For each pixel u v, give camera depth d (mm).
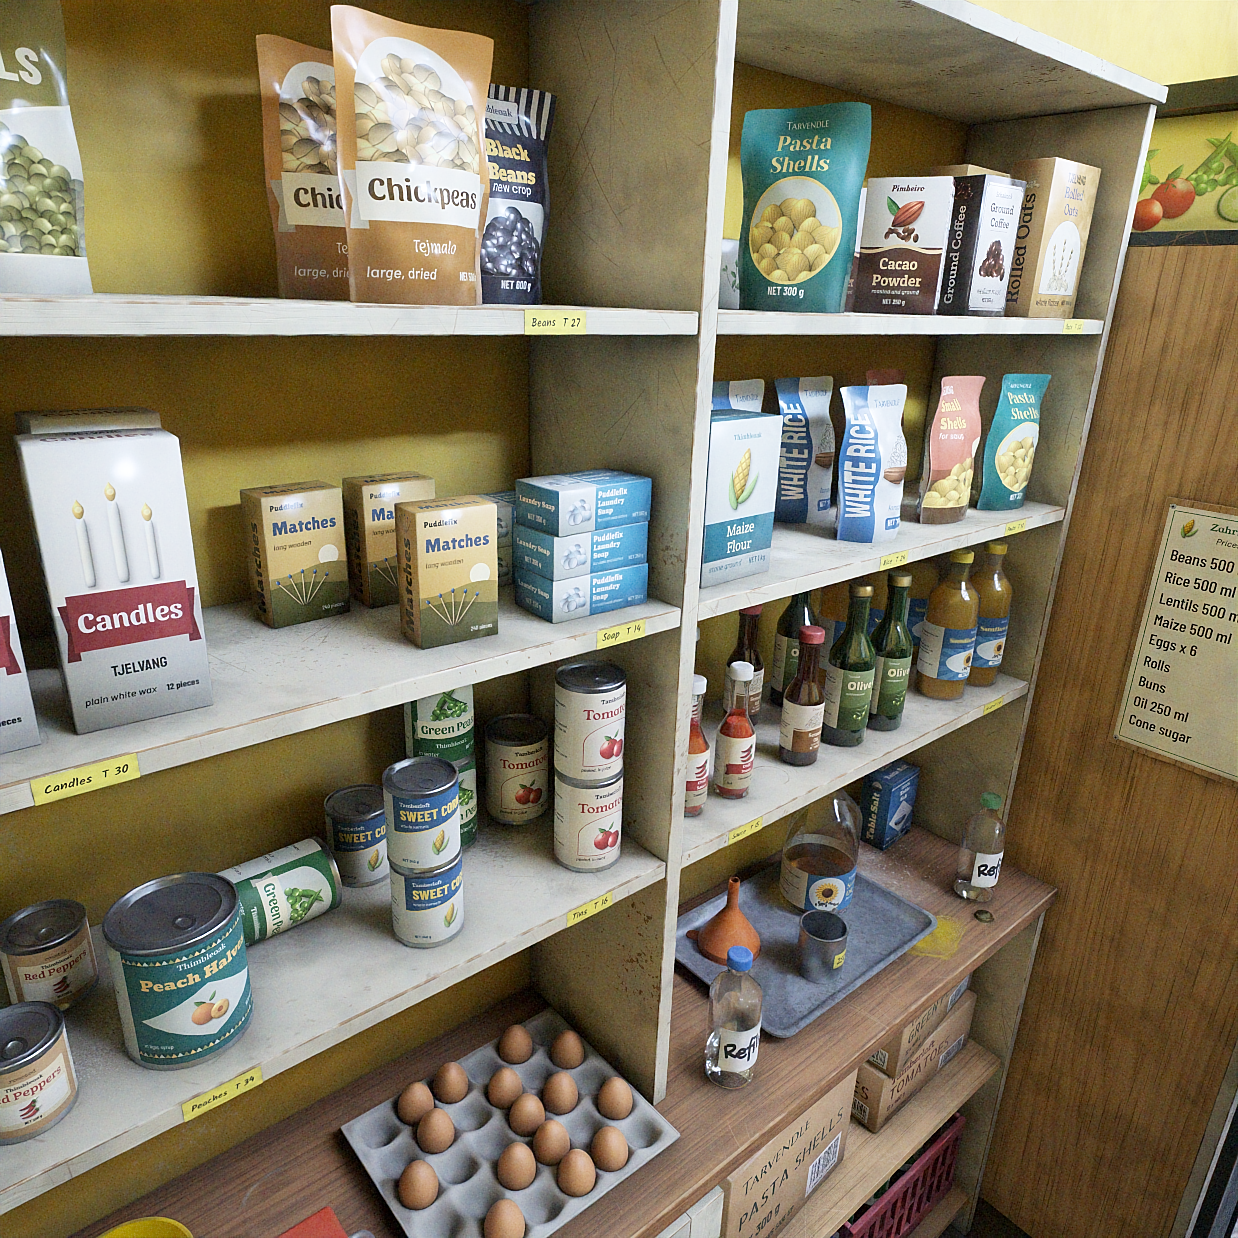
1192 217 1499
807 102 1176
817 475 1241
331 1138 1066
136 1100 688
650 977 1069
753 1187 1247
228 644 769
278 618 804
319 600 827
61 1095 667
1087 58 1067
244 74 754
